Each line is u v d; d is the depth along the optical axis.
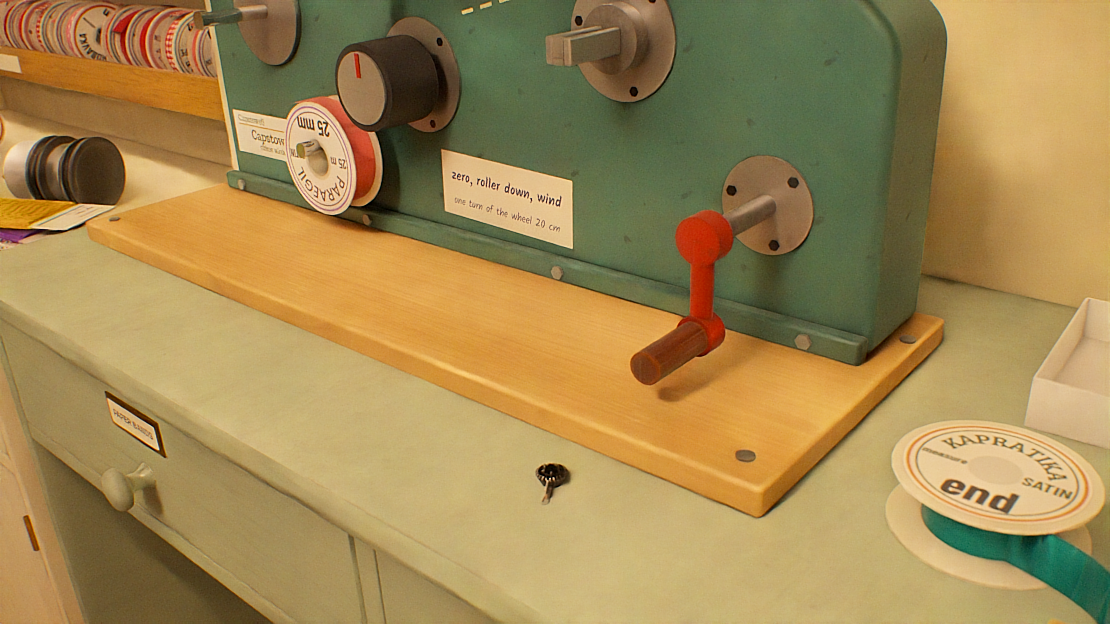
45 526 0.991
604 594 0.408
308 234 0.800
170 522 0.708
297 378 0.601
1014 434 0.452
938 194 0.695
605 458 0.504
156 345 0.654
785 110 0.533
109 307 0.720
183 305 0.717
